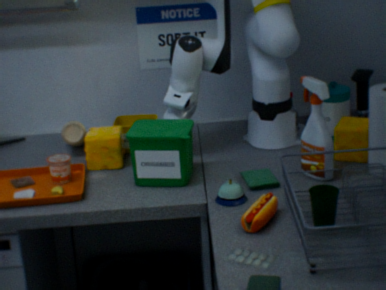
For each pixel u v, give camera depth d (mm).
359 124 2403
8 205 2246
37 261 2555
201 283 3013
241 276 1851
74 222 2216
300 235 1937
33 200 2247
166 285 2796
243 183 2314
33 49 2690
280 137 2530
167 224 2926
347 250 1932
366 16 2705
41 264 2620
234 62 2737
